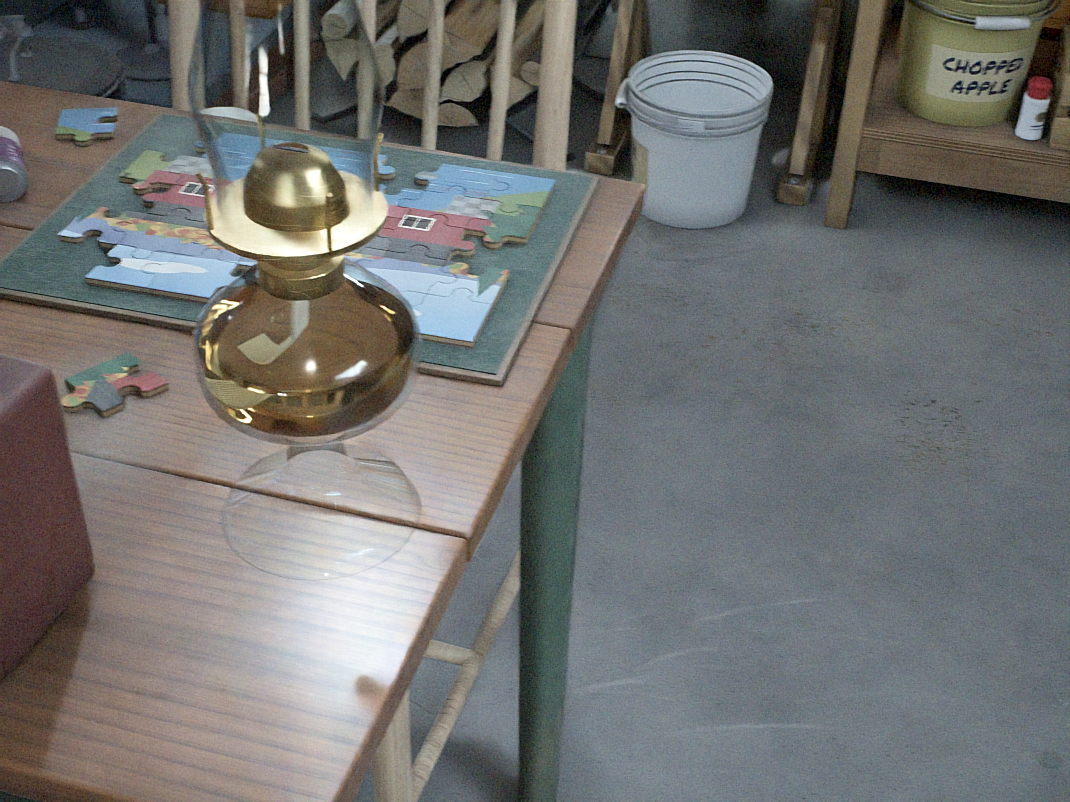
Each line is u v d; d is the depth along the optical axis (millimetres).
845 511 1954
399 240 1024
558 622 1328
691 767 1602
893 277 2436
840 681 1709
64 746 673
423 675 1700
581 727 1643
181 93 1405
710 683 1701
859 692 1696
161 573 767
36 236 1027
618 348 2248
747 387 2175
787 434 2085
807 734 1643
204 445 853
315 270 695
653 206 2549
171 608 746
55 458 693
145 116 1196
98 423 868
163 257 998
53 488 697
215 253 1003
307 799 653
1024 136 2411
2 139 1085
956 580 1851
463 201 1071
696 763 1607
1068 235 2565
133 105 1211
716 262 2460
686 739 1633
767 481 2000
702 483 1993
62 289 973
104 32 2746
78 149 1146
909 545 1902
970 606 1814
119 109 1205
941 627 1784
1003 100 2429
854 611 1802
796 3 2933
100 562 772
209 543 786
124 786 656
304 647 727
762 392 2165
